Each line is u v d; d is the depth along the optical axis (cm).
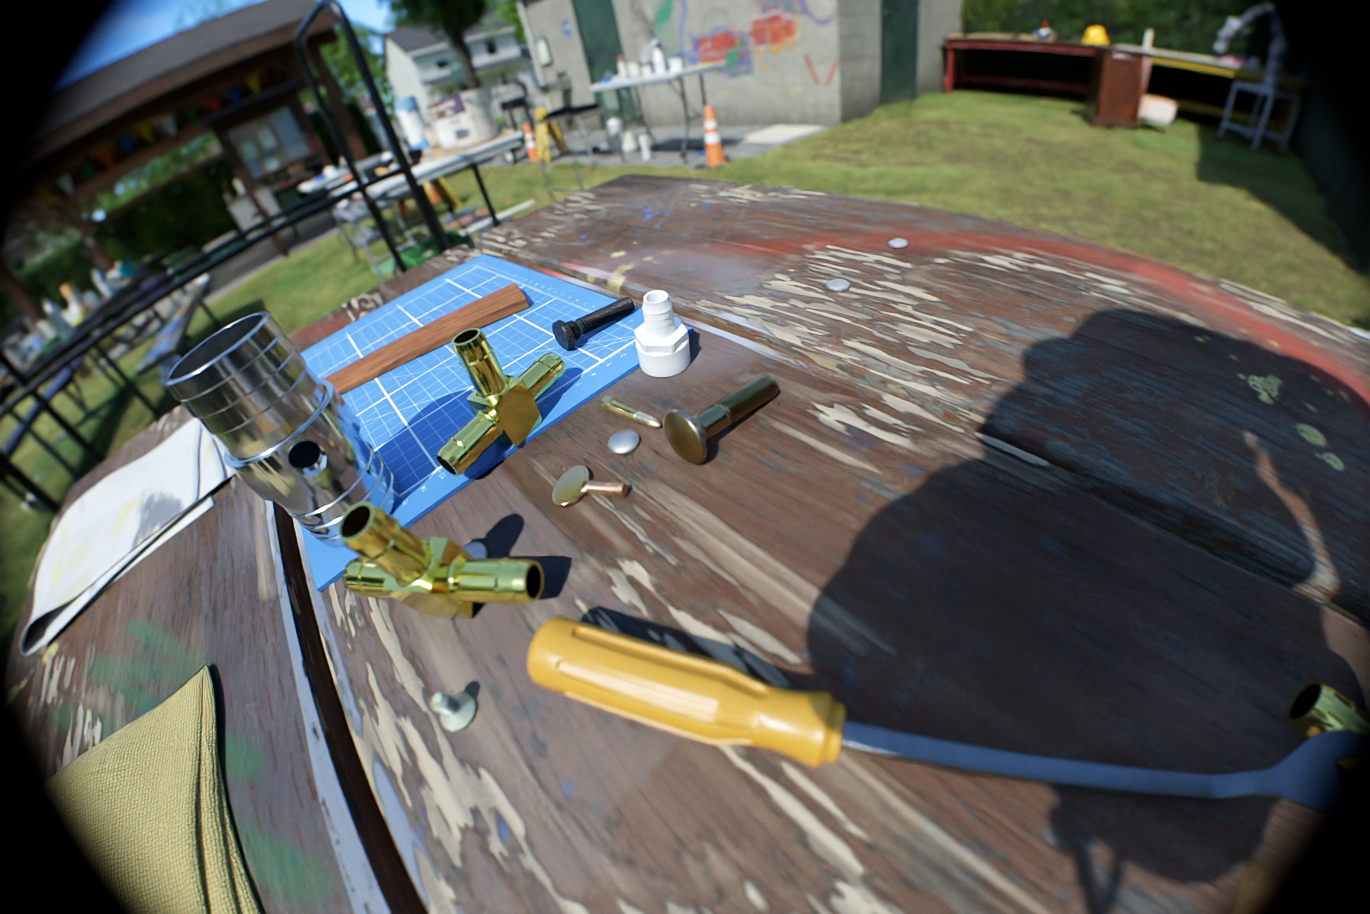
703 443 17.4
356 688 13.7
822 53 381.9
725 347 24.5
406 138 812.2
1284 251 161.4
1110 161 273.2
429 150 203.3
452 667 14.0
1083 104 430.8
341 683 13.9
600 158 472.9
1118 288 23.2
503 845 10.1
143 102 314.3
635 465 19.3
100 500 24.3
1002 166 275.2
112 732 12.7
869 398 19.9
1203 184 230.8
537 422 21.7
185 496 22.9
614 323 27.9
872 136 375.2
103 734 12.7
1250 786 6.8
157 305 591.4
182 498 22.8
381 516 12.0
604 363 24.8
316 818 10.7
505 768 11.6
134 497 24.3
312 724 12.9
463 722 12.4
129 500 24.1
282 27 356.0
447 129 164.8
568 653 11.6
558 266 38.2
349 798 11.5
